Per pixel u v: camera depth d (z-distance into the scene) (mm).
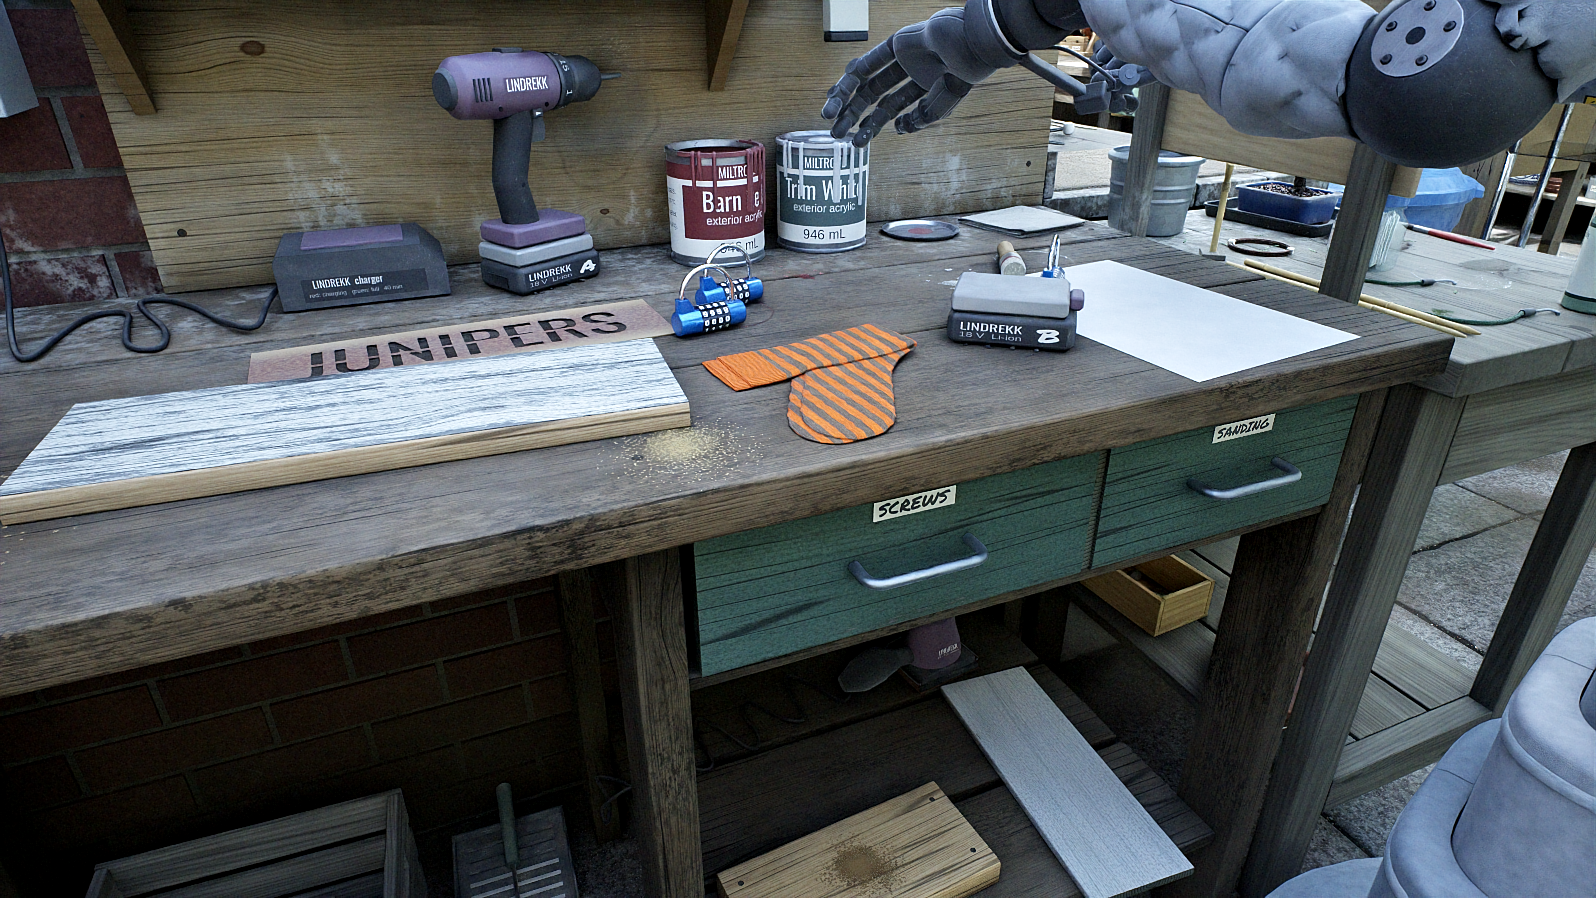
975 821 1146
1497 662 1274
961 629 1491
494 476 575
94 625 450
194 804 1212
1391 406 943
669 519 558
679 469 583
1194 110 1117
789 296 915
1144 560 829
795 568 666
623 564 611
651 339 744
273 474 558
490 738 1356
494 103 839
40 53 845
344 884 1226
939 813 1110
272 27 866
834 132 856
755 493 575
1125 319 846
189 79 858
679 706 673
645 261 1034
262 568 484
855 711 1322
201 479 546
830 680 1381
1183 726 1573
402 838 1156
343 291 876
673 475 576
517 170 886
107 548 501
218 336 811
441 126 957
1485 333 932
